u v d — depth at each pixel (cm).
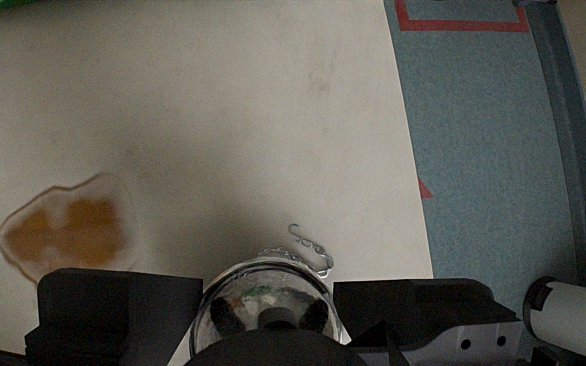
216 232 20.4
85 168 19.4
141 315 9.9
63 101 19.5
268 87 21.8
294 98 22.0
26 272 18.2
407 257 22.4
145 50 20.6
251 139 21.3
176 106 20.7
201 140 20.7
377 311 12.2
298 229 21.3
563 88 136.2
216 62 21.4
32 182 18.7
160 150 20.3
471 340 8.6
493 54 132.7
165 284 11.7
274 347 6.3
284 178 21.4
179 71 20.9
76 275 8.8
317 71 22.5
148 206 19.8
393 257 22.2
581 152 132.0
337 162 22.1
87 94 19.8
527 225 127.9
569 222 132.2
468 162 125.4
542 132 133.6
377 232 22.2
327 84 22.5
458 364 8.5
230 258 20.4
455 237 121.5
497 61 132.7
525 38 137.1
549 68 138.0
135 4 20.8
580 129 131.0
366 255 21.9
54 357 8.0
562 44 132.1
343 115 22.5
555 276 128.5
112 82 20.1
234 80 21.5
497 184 126.9
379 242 22.1
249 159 21.1
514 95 132.6
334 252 21.5
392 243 22.3
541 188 130.8
